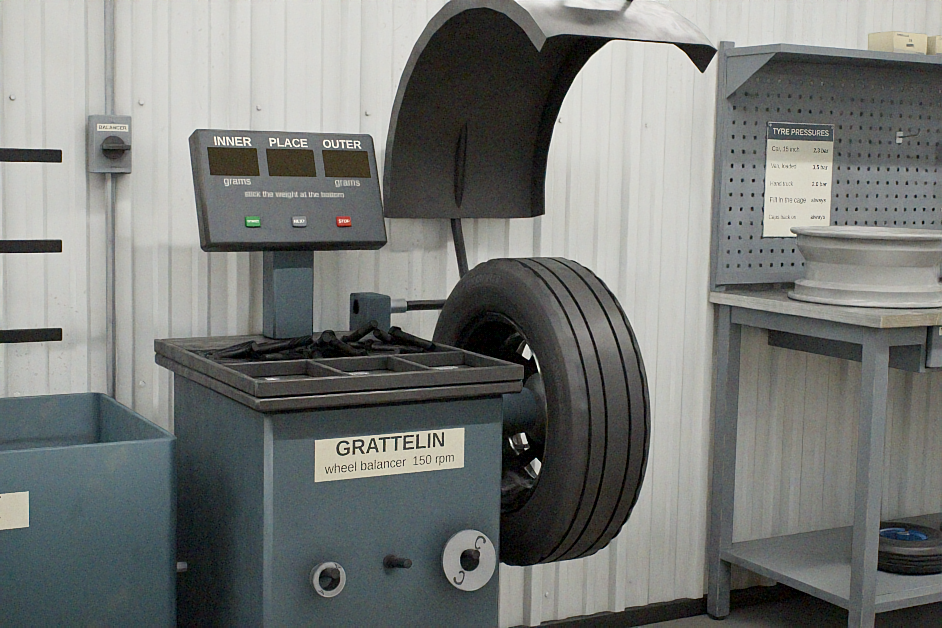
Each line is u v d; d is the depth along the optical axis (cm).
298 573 245.2
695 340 375.0
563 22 259.4
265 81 308.2
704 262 372.2
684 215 367.9
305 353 271.3
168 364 278.0
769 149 373.3
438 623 260.4
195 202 280.3
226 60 303.3
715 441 376.0
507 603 353.3
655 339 367.5
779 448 391.1
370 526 251.3
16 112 283.0
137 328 299.8
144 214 298.0
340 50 315.9
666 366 371.1
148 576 242.3
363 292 315.3
